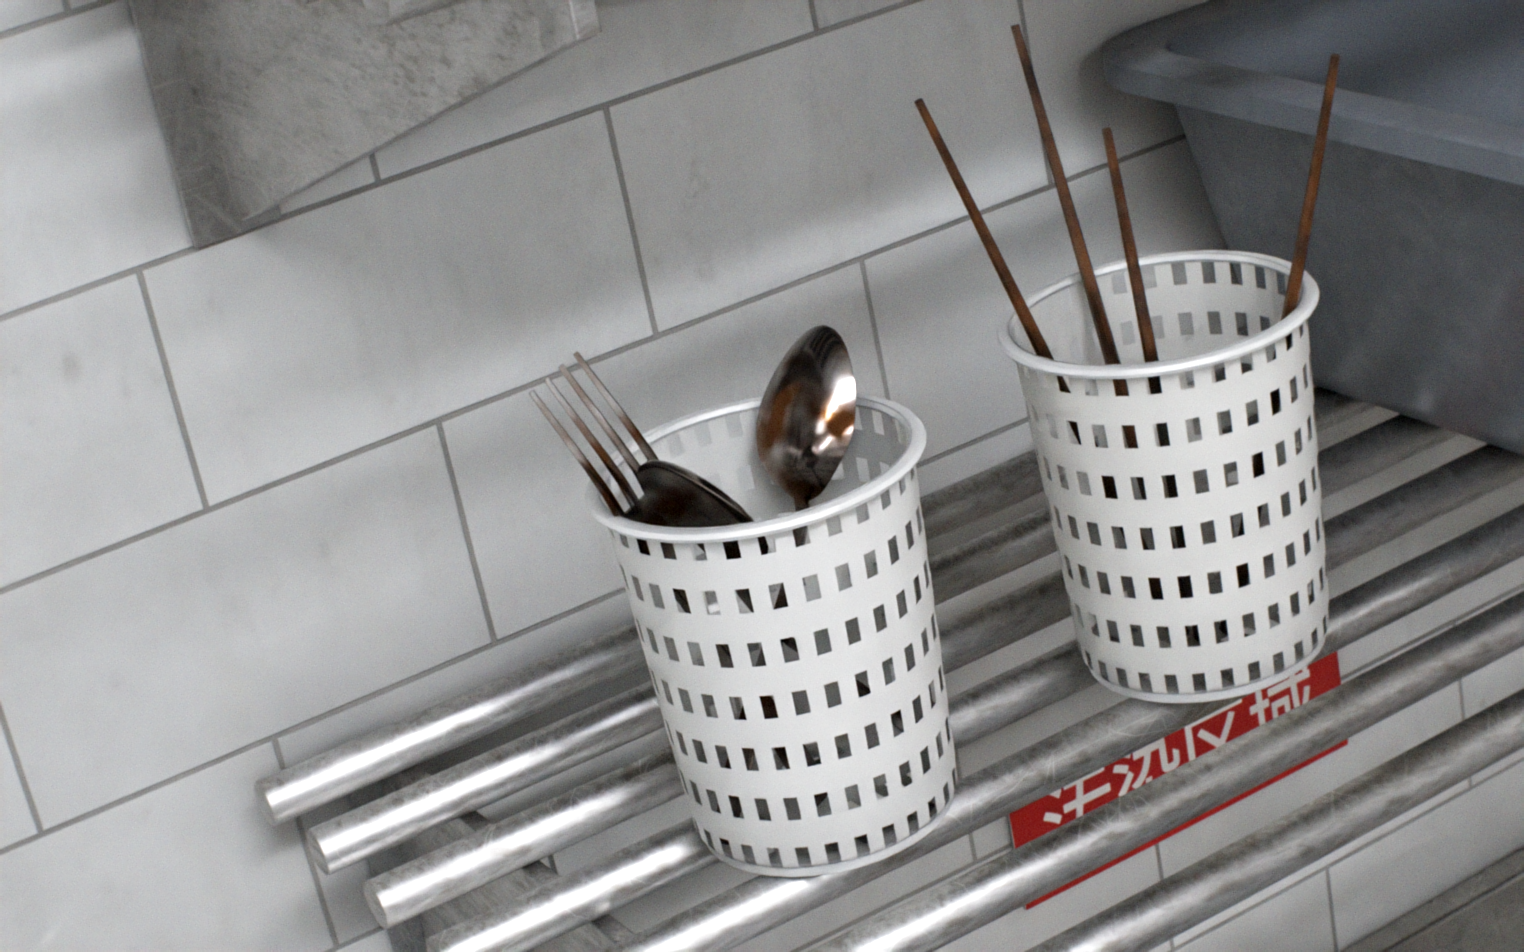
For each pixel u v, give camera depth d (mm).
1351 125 1101
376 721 1175
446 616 1180
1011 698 1078
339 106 935
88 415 1080
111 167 1061
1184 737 1396
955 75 1239
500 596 1190
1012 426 1301
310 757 1164
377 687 1171
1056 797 1364
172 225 1079
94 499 1090
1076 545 1032
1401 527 1159
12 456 1069
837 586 934
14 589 1082
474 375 1159
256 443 1118
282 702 1151
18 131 1039
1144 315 968
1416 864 1509
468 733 1151
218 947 1163
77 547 1091
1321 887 1476
